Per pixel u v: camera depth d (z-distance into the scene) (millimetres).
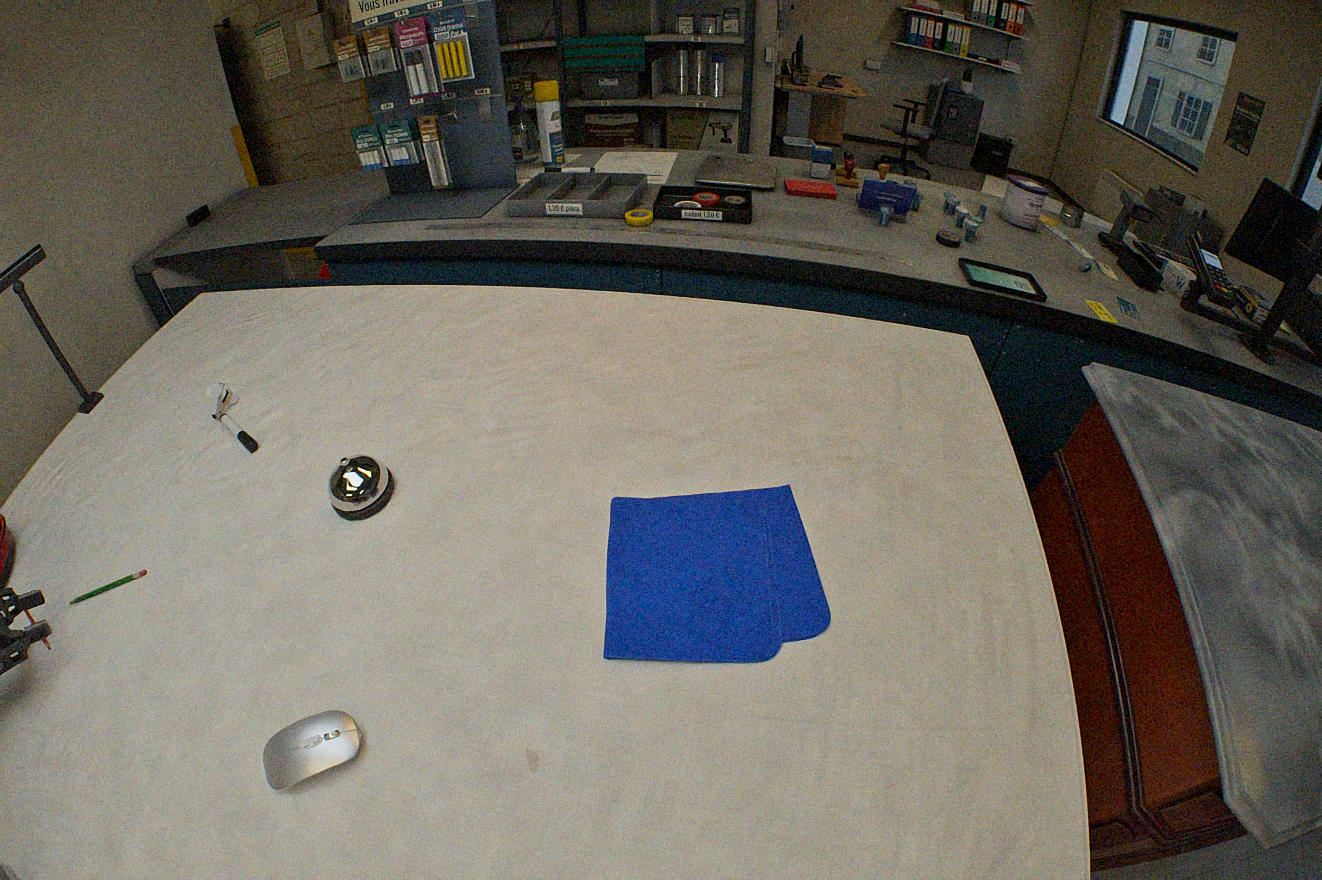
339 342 829
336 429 674
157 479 608
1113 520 523
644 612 481
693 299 875
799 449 634
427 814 352
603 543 546
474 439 654
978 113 4071
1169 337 783
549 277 1053
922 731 395
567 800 369
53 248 918
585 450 638
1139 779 345
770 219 1029
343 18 2387
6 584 439
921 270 889
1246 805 191
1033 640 442
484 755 392
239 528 551
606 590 500
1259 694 244
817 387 714
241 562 517
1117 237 1075
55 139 791
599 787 377
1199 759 278
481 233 1016
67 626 418
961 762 370
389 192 1297
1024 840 309
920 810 346
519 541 548
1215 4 1539
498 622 483
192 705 387
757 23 2226
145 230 1273
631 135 2653
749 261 922
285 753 354
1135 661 422
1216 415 495
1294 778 181
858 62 4389
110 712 357
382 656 451
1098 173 3633
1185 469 431
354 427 676
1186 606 330
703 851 339
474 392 719
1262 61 1342
